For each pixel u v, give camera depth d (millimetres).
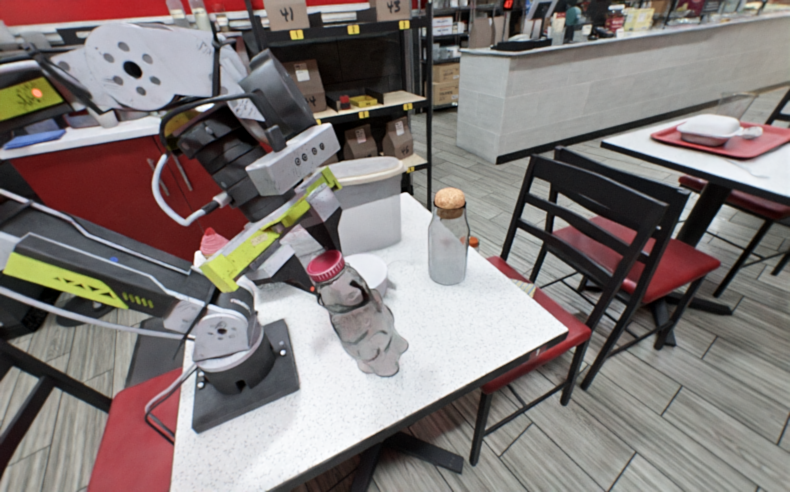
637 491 918
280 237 321
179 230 1525
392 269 665
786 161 946
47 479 1052
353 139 1896
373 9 1488
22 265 288
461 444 1051
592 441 1031
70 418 1220
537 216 2164
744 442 999
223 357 418
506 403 1150
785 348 1249
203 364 409
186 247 1581
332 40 1766
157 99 236
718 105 3967
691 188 1480
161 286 346
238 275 281
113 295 325
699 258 1018
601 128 3285
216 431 419
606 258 1050
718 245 1784
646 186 750
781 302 1432
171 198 1437
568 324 844
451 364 475
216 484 369
